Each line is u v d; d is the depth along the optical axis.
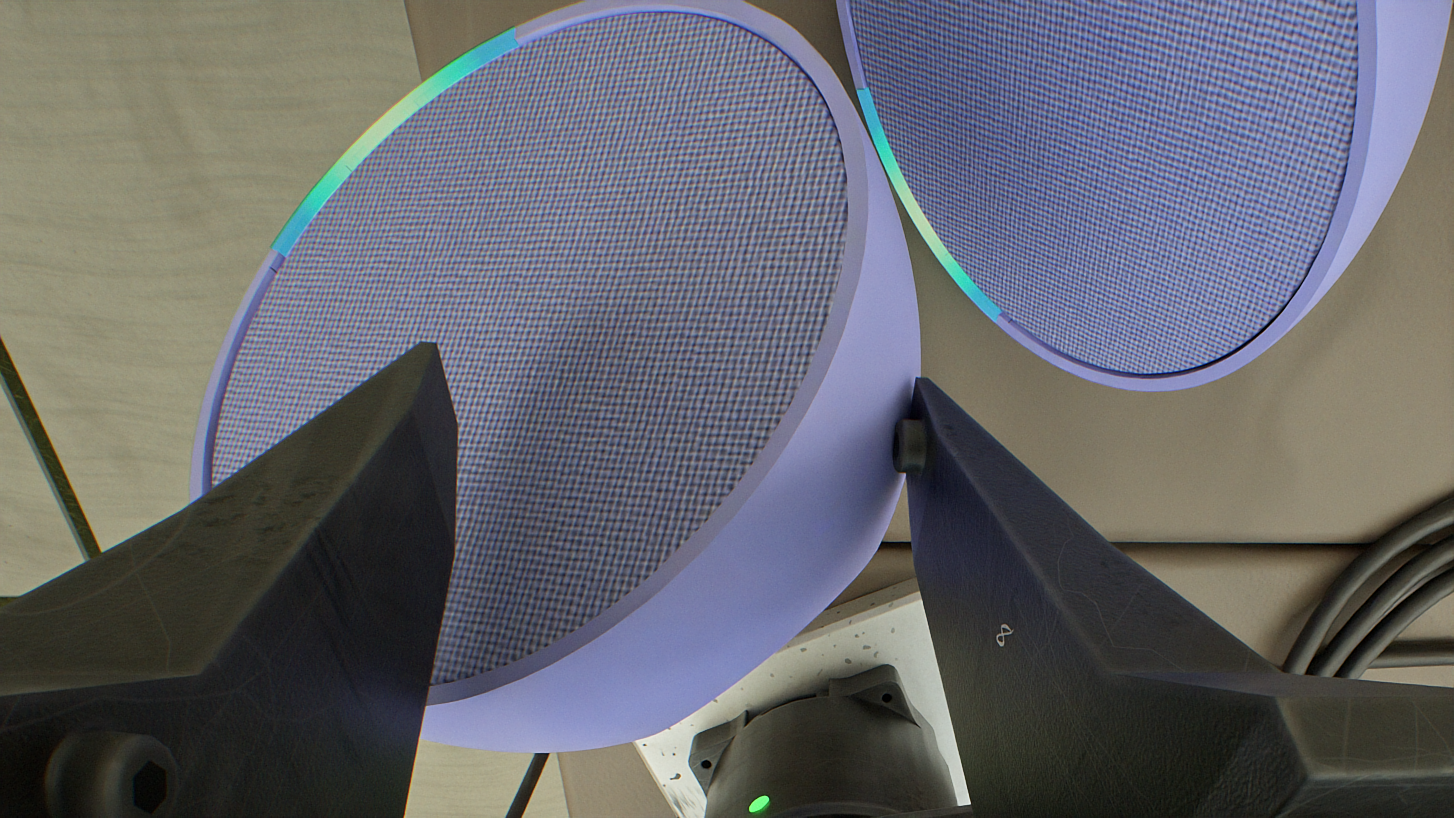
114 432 0.705
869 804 0.192
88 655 0.064
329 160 0.639
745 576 0.104
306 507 0.079
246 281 0.667
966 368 0.218
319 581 0.079
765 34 0.116
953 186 0.179
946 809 0.154
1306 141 0.131
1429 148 0.207
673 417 0.105
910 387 0.117
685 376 0.106
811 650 0.234
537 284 0.119
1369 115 0.123
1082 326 0.182
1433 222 0.214
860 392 0.105
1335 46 0.121
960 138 0.170
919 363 0.122
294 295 0.135
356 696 0.087
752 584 0.106
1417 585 0.261
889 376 0.110
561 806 0.913
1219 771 0.068
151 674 0.064
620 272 0.114
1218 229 0.149
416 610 0.099
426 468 0.098
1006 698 0.100
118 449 0.711
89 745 0.054
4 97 0.607
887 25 0.163
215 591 0.070
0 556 0.739
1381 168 0.131
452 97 0.135
